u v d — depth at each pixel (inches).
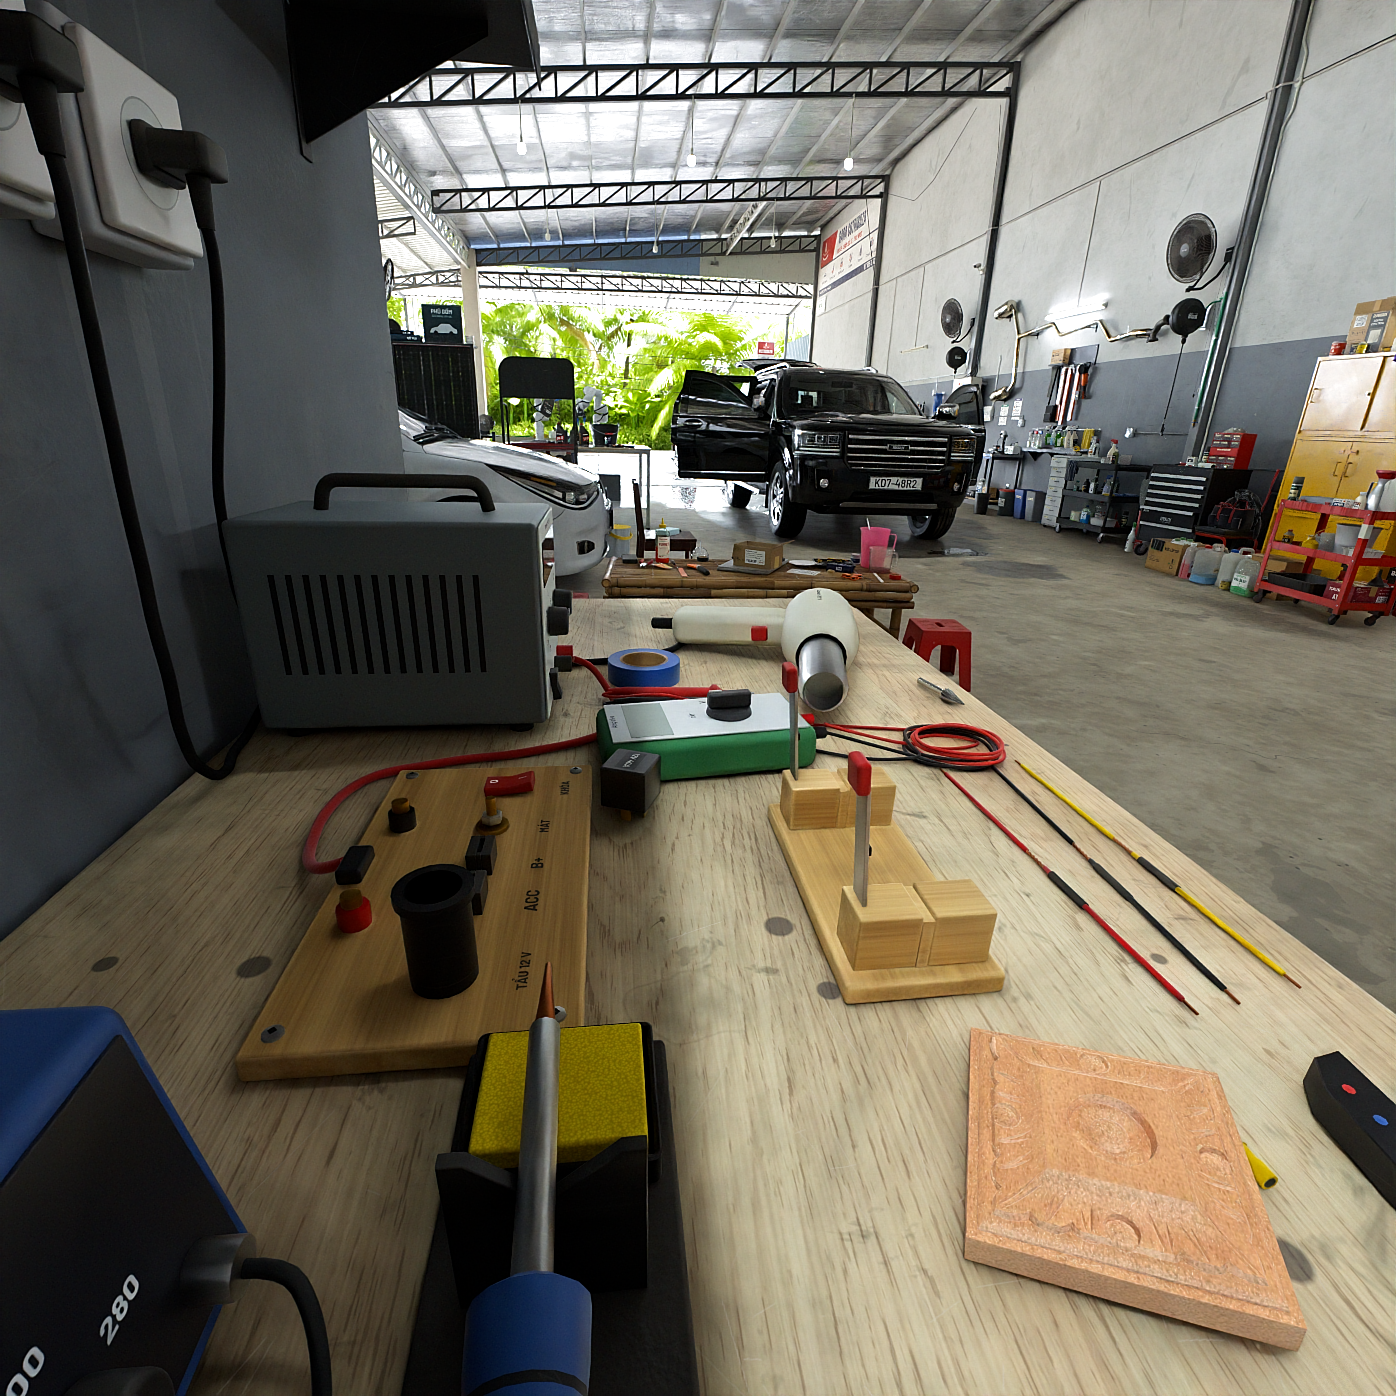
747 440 306.23
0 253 12.50
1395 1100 9.74
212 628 19.52
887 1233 7.99
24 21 9.67
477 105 373.85
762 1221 8.08
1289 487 227.83
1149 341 303.12
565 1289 5.28
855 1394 6.58
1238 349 265.14
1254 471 260.17
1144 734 107.87
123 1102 6.02
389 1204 8.10
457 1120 8.83
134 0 16.08
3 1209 4.81
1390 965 60.48
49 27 9.98
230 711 20.39
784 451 274.10
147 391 16.76
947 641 121.02
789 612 26.36
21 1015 6.01
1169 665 142.08
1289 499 191.57
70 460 14.26
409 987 10.66
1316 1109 9.41
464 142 477.33
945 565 242.90
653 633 31.00
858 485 259.36
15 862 12.74
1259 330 256.03
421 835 14.58
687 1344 6.68
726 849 15.31
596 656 27.69
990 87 402.00
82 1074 5.72
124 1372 5.16
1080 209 351.83
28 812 13.07
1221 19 265.52
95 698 14.92
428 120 436.89
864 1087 9.81
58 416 13.94
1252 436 246.17
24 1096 5.31
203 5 18.98
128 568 16.04
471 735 20.41
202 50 18.98
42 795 13.42
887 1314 7.22
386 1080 9.66
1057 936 12.93
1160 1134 8.18
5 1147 5.00
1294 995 11.64
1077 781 18.86
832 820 15.42
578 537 169.96
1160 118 298.12
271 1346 6.76
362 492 31.88
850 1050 10.40
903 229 562.22
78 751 14.39
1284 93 239.51
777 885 14.16
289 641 18.69
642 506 303.69
